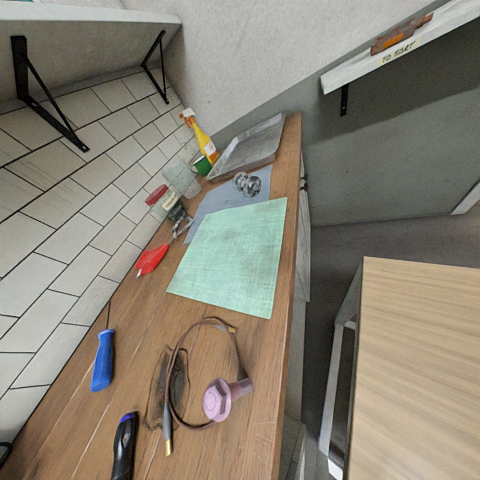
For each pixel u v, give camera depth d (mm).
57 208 370
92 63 391
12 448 283
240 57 559
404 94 517
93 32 318
